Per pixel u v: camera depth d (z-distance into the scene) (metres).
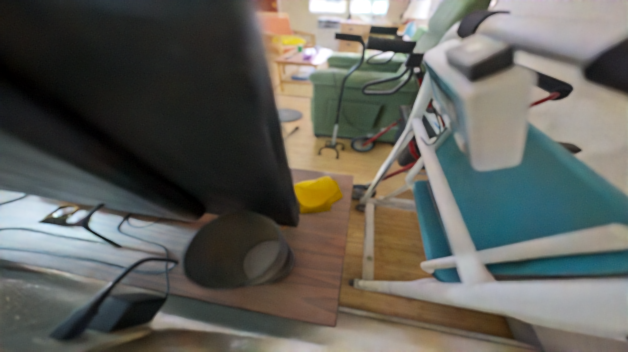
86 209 0.419
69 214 0.389
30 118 0.112
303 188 0.472
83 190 0.209
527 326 0.626
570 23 0.118
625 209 0.141
